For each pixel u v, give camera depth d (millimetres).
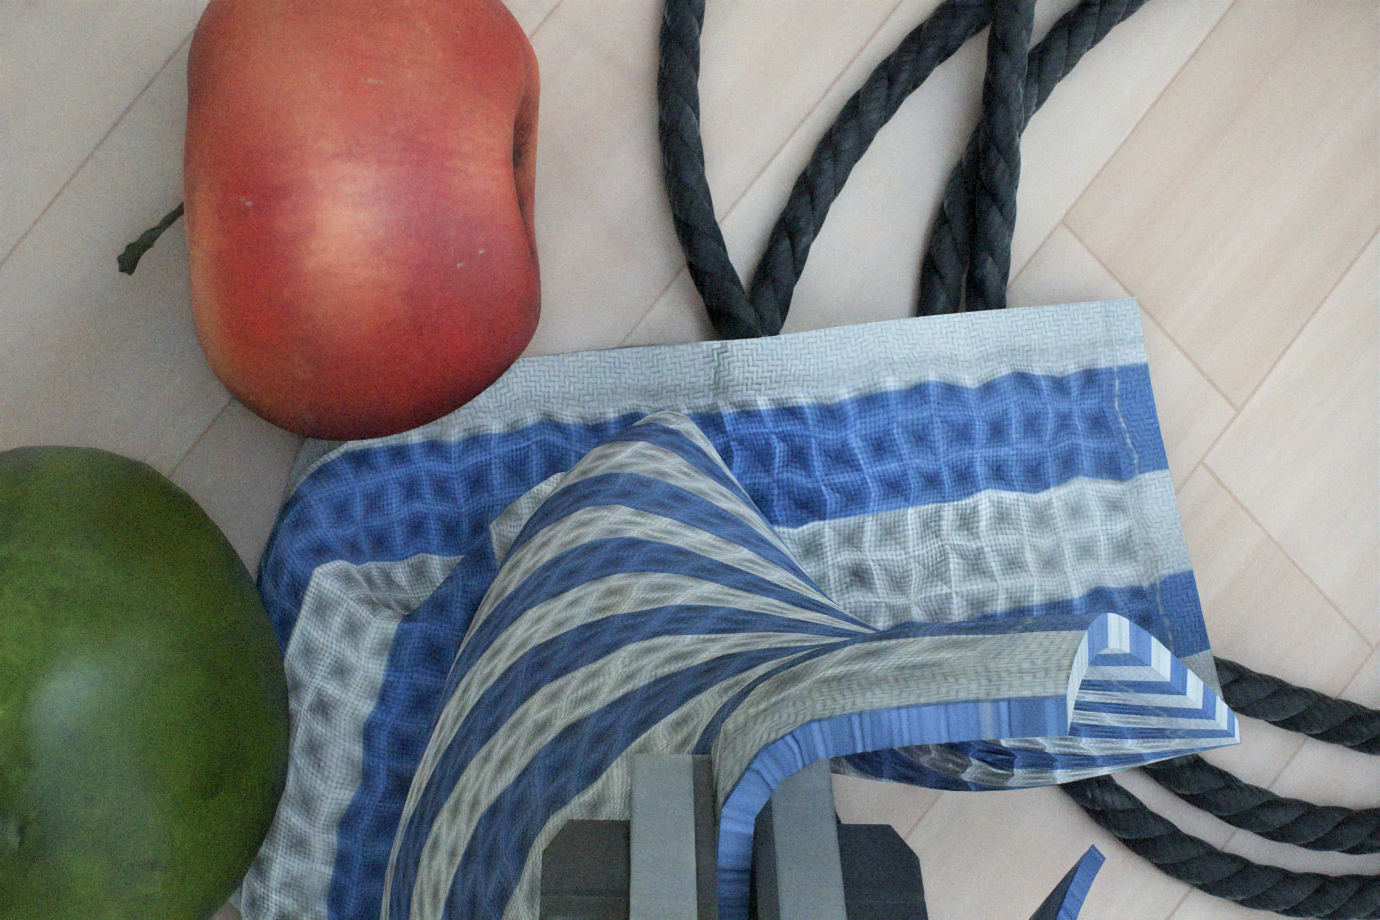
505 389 499
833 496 490
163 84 501
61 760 420
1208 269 514
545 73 507
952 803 507
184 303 500
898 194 510
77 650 421
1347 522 514
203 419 499
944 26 505
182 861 431
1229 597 512
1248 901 504
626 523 398
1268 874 503
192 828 430
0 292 498
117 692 422
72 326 498
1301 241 516
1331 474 514
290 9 447
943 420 493
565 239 506
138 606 428
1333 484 514
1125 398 502
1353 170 517
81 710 420
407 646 468
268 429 500
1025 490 494
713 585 364
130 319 499
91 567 427
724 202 508
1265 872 503
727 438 492
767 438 491
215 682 433
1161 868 504
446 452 496
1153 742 403
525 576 398
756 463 491
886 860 242
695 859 233
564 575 383
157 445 499
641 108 508
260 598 463
